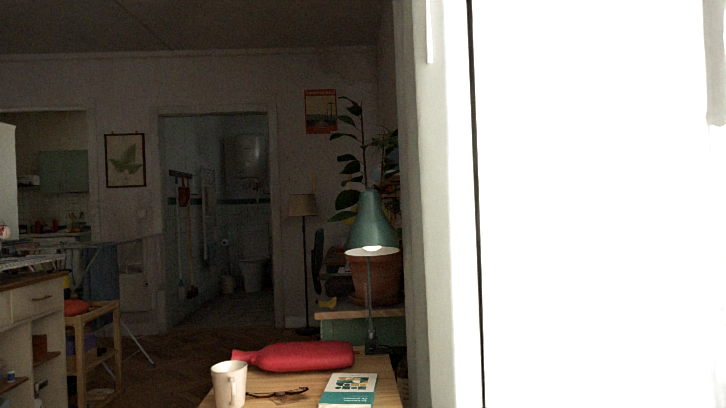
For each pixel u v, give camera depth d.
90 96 4.378
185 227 5.114
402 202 1.197
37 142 6.796
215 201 5.962
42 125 6.798
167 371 3.359
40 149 6.798
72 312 2.530
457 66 0.986
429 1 0.930
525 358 0.651
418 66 0.943
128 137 4.378
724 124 0.350
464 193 0.988
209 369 3.368
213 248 5.799
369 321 1.513
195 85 4.415
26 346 2.164
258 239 6.731
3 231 2.068
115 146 4.373
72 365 2.515
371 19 3.846
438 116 0.921
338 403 0.986
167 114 4.402
